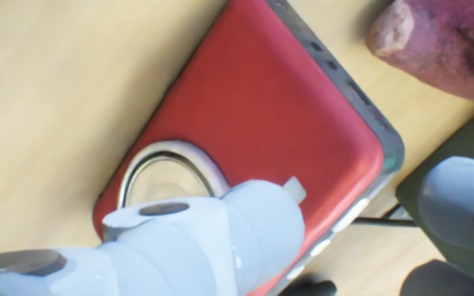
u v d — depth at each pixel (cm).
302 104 17.1
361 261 49.4
